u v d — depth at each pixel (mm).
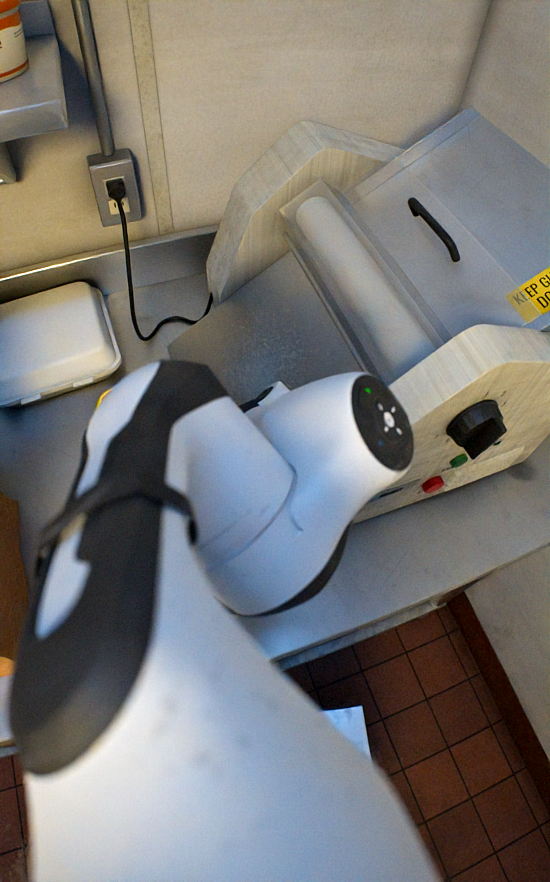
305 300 738
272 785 99
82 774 102
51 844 97
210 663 123
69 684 110
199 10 613
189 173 828
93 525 163
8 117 426
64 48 592
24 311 809
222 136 791
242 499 272
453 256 571
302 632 622
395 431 316
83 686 108
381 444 298
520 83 727
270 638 616
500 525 718
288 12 652
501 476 766
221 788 96
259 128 801
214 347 806
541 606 1053
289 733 116
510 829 1153
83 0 537
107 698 108
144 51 632
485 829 1154
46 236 824
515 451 688
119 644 117
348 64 750
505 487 755
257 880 81
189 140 777
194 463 258
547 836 1143
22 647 133
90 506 168
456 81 834
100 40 601
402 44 746
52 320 799
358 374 319
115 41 609
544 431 671
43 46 530
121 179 731
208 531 269
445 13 718
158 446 209
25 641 134
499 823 1162
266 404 442
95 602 127
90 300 830
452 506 733
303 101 784
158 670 115
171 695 111
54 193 765
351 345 626
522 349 469
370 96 813
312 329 715
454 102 872
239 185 744
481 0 715
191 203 881
